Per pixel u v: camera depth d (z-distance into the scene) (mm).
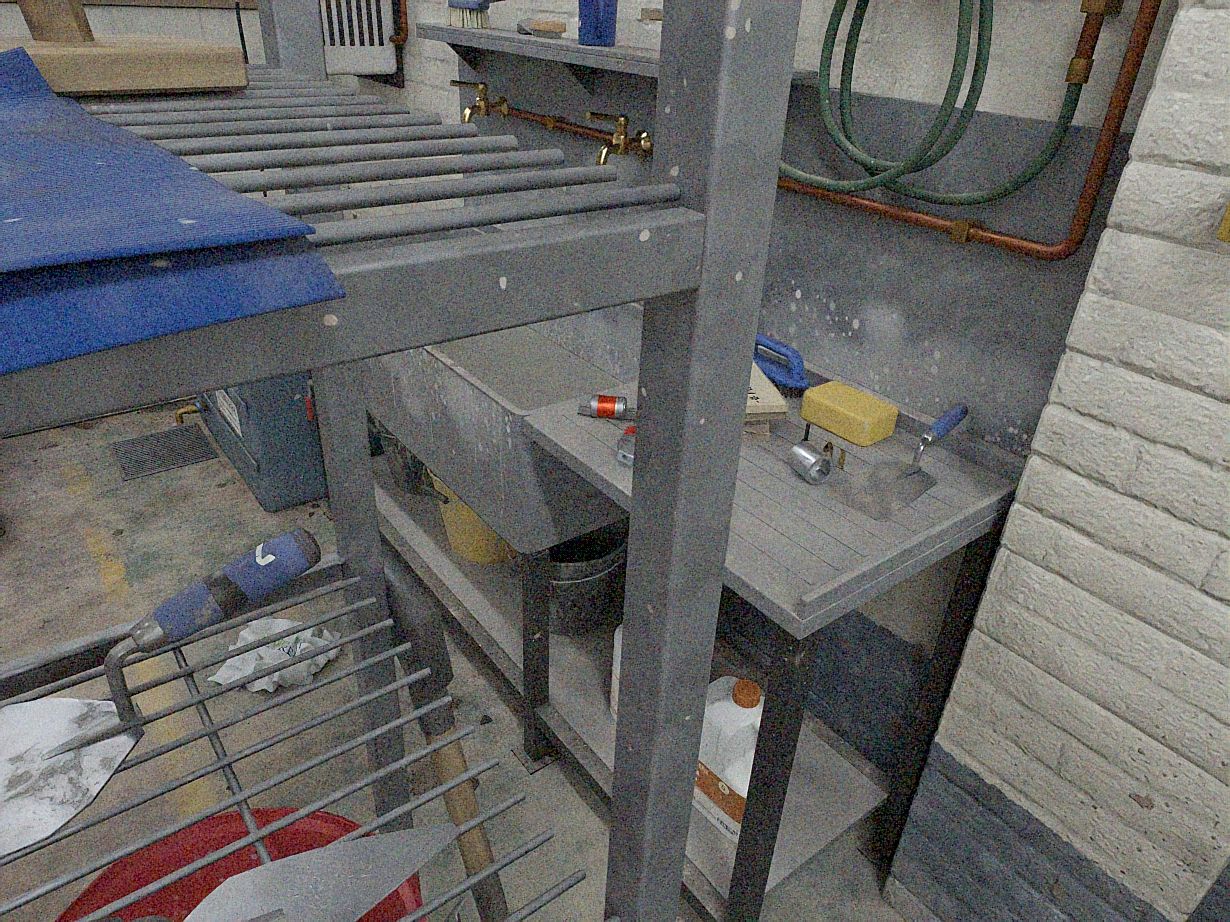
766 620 1901
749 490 1213
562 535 1567
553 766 1817
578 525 1582
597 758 1632
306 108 362
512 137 322
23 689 594
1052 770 1207
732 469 311
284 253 174
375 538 704
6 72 313
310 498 2666
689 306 268
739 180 252
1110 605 1074
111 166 223
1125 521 1027
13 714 539
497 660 1854
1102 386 1007
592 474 1252
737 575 1038
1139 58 995
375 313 197
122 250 151
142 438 2972
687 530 310
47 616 2154
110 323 151
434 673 753
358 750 1830
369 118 348
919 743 1489
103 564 2349
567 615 1886
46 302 149
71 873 451
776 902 1569
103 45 359
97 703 550
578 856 1632
